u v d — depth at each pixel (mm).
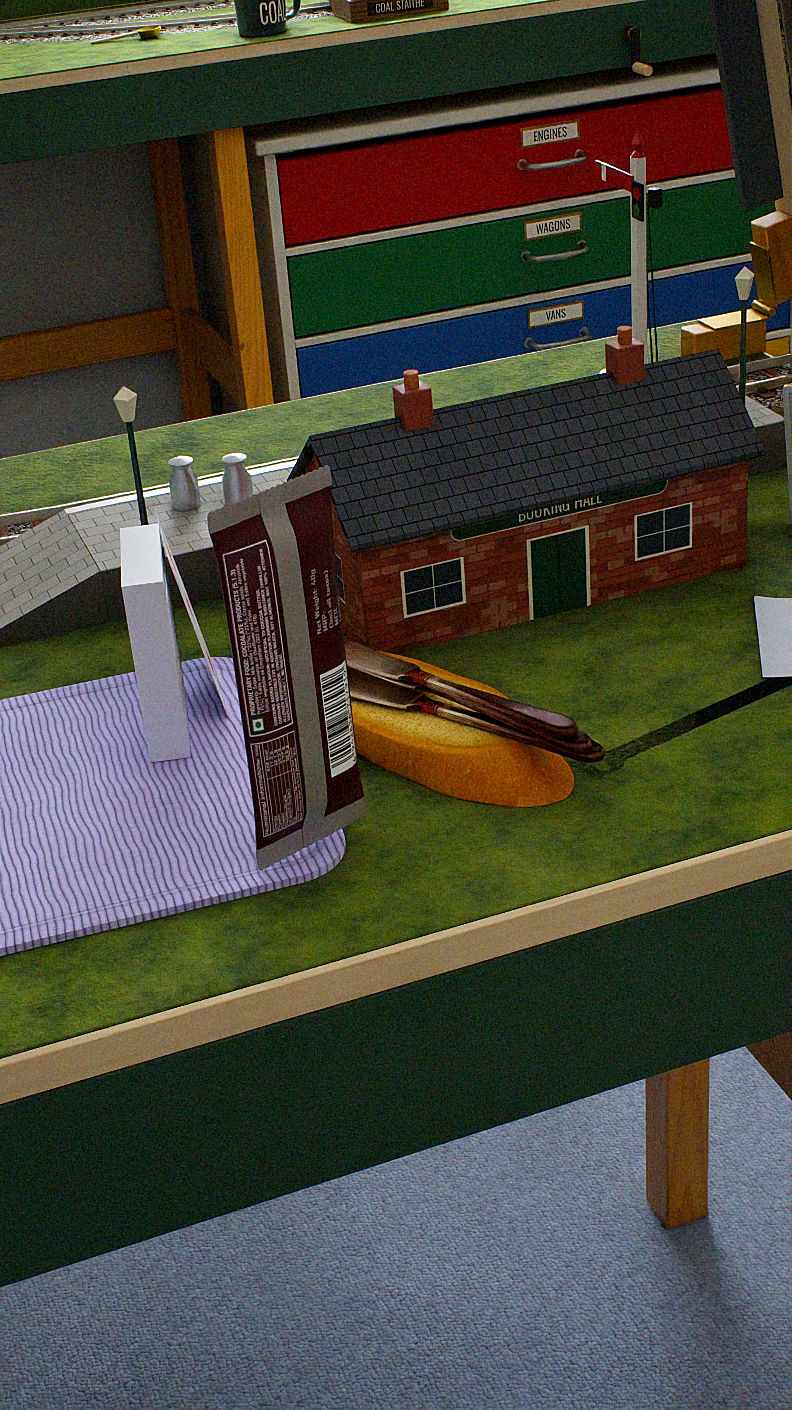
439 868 767
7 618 977
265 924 742
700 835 774
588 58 2703
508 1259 1700
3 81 2428
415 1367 1600
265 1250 1732
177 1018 699
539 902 743
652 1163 1710
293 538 711
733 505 974
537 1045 773
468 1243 1721
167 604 814
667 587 979
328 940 730
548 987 761
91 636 979
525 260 2844
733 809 789
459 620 942
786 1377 1562
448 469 919
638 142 1183
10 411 3166
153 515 1037
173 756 852
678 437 951
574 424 943
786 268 1264
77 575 984
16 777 850
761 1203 1737
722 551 985
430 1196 1777
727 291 2999
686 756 830
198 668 930
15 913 755
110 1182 724
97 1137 711
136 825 807
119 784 838
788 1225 1710
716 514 973
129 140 2520
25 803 829
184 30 2636
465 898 748
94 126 2496
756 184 1240
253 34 2554
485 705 817
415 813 805
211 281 3104
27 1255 725
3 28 2729
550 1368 1589
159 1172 730
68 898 762
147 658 825
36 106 2457
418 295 2809
